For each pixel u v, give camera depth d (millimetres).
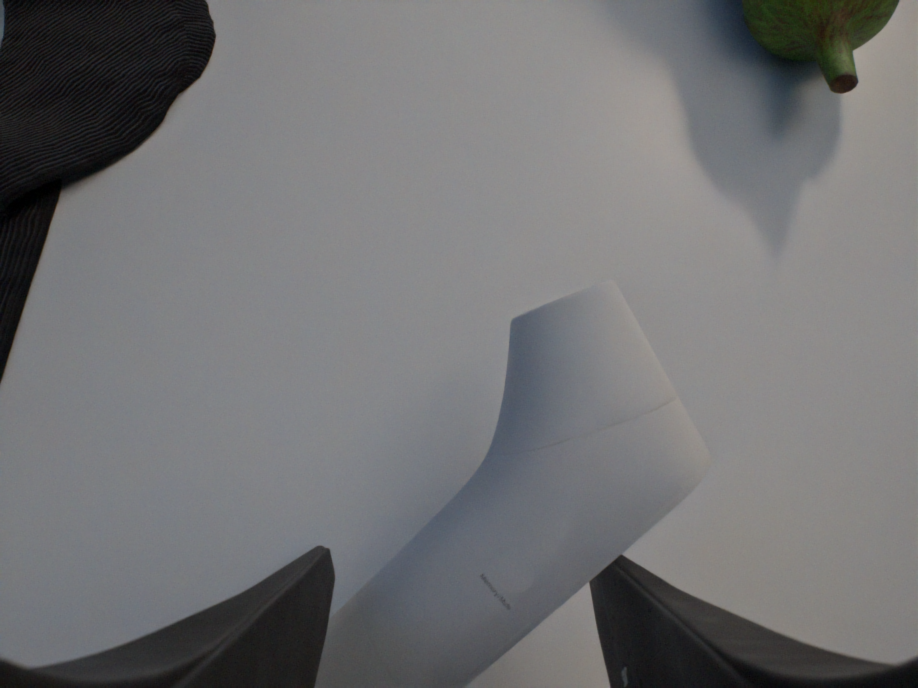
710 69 291
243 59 283
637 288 241
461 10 301
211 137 264
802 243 253
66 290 232
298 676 120
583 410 126
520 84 282
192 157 259
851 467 215
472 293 237
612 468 125
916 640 193
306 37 290
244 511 202
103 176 254
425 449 212
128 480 204
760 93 286
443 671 127
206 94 274
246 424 214
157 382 219
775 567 201
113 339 225
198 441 211
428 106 275
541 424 129
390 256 243
